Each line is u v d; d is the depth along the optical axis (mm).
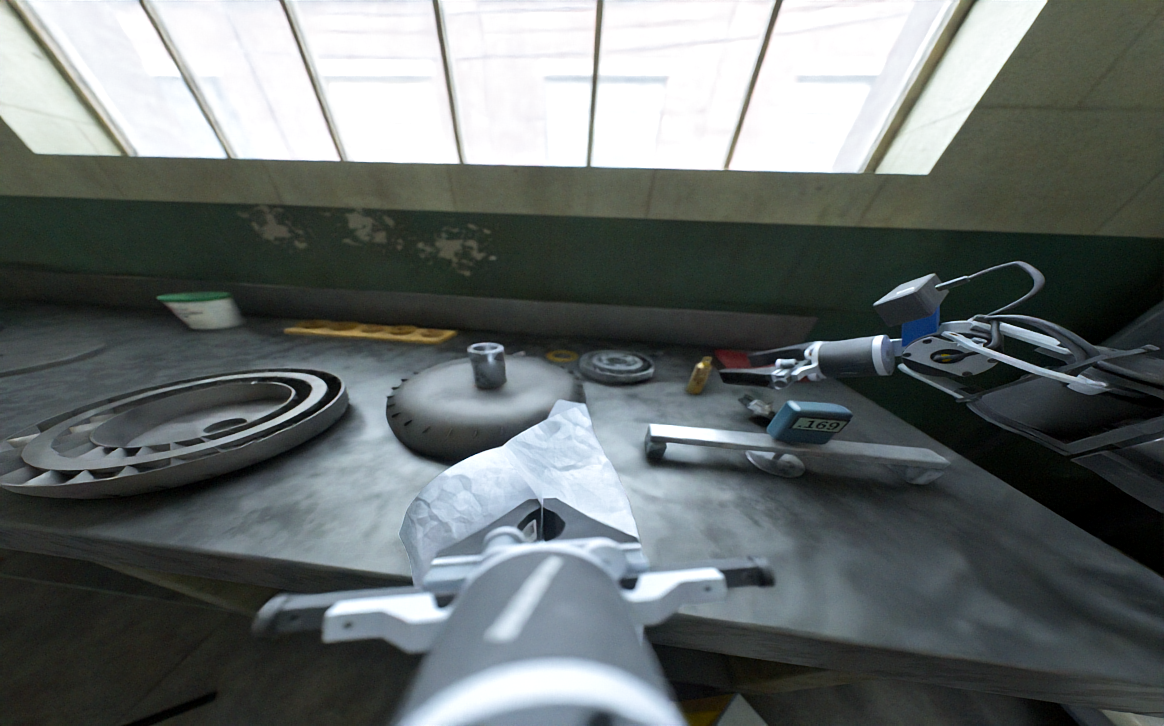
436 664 57
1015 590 223
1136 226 517
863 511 287
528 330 779
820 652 213
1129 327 553
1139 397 192
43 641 729
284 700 654
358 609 93
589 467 246
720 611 202
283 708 643
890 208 539
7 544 293
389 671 705
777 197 547
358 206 639
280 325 782
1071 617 208
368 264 723
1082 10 384
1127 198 495
